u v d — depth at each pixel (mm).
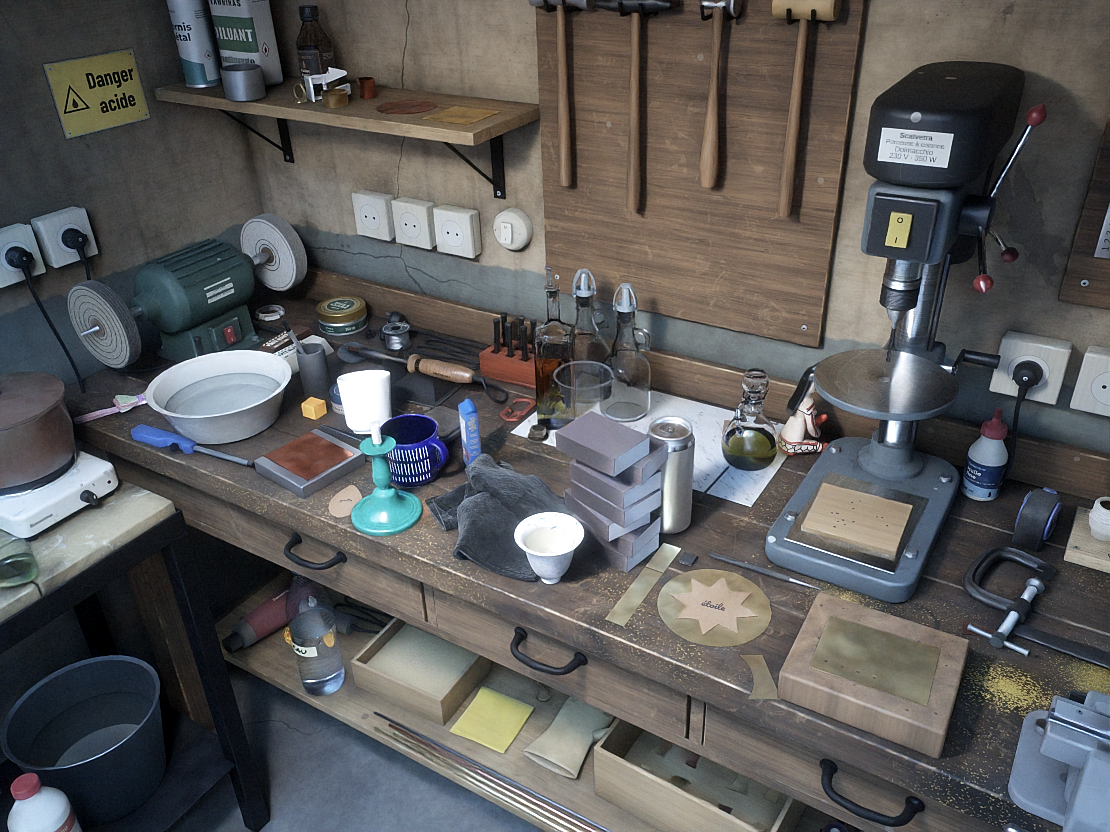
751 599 1178
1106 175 1153
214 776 1774
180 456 1512
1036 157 1199
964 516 1312
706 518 1326
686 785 1666
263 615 1998
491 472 1318
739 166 1392
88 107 1649
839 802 1056
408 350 1814
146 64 1723
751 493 1370
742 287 1479
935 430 1409
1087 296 1224
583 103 1482
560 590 1205
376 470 1305
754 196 1400
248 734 2113
